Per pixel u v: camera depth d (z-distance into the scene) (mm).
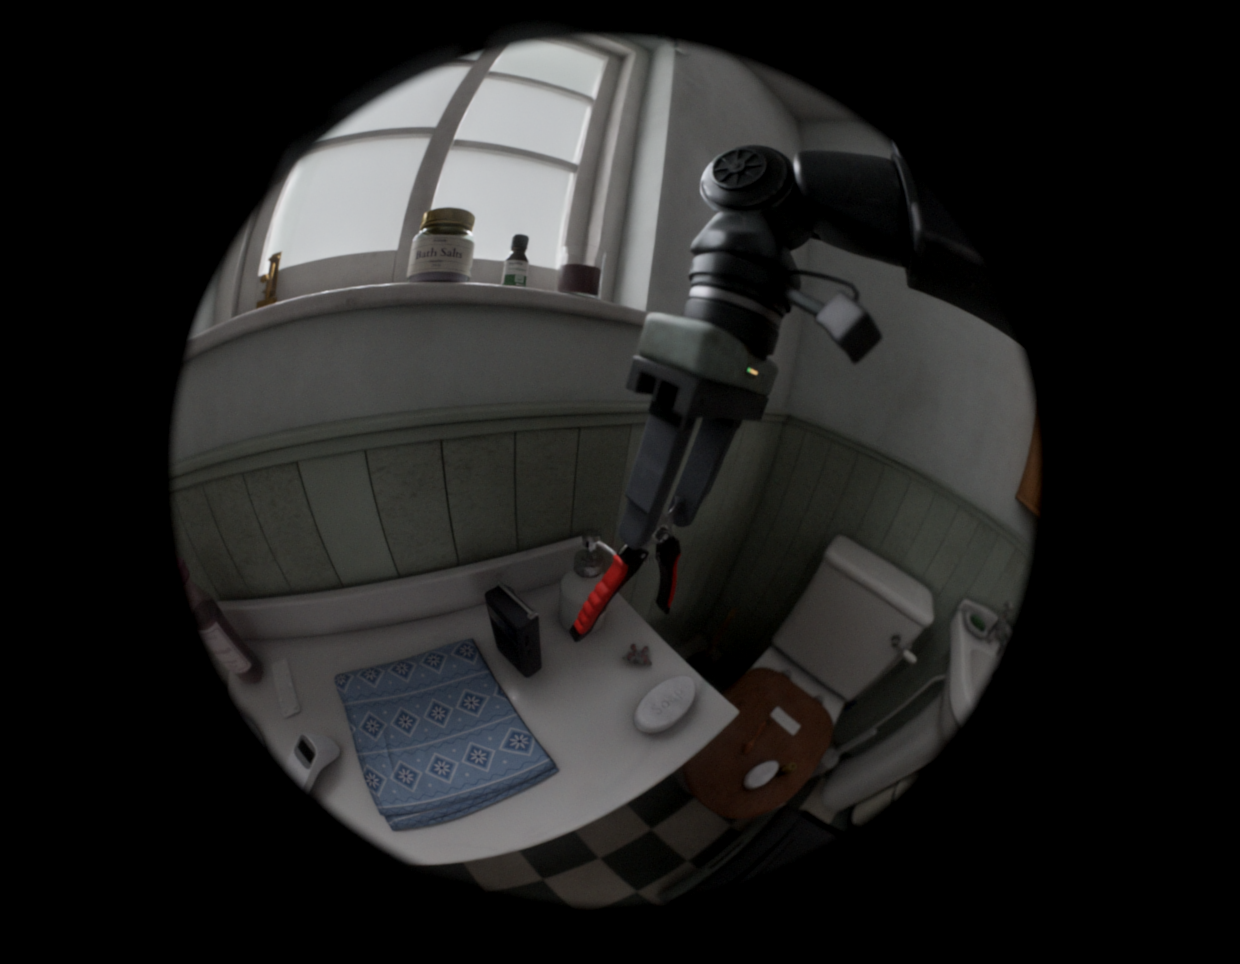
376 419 245
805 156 61
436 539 351
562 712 269
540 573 448
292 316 144
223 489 128
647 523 193
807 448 789
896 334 473
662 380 146
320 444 214
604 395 433
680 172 313
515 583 426
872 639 468
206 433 98
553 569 461
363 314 207
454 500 348
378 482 278
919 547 478
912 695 373
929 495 454
